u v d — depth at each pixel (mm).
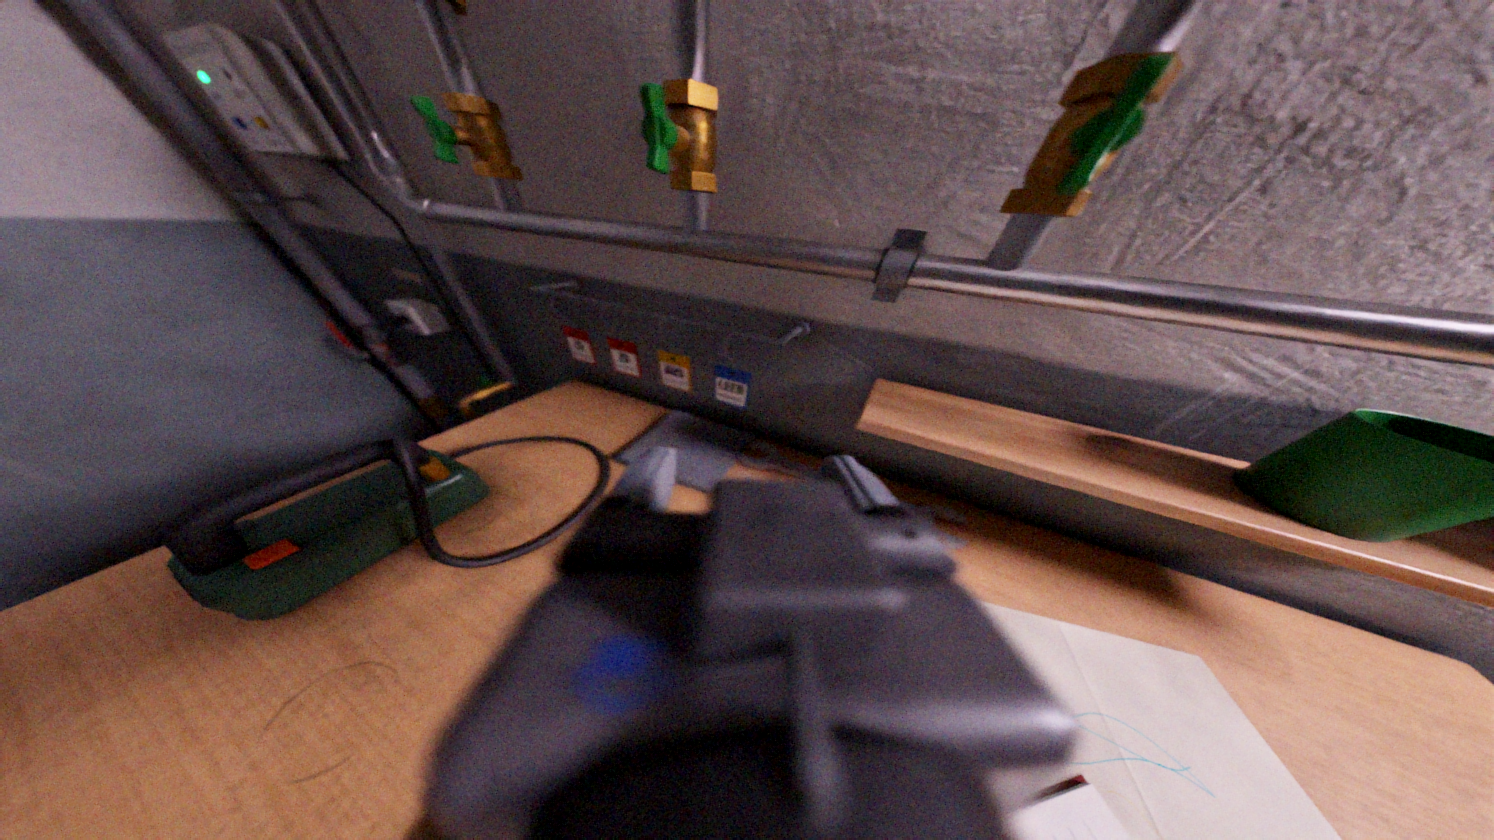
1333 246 196
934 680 51
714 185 235
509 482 399
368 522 282
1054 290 184
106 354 614
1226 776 222
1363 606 318
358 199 584
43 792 181
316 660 239
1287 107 175
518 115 359
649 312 379
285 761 197
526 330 631
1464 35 147
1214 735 240
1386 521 196
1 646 232
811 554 54
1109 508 363
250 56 414
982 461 267
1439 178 170
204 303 679
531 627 54
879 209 278
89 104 524
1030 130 217
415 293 718
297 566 250
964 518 392
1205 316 166
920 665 53
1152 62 111
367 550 287
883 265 209
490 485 393
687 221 251
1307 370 233
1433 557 202
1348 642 308
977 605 66
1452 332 139
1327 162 180
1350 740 244
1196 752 231
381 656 244
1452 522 185
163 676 225
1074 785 212
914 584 70
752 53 248
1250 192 196
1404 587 294
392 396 1010
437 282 651
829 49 231
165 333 656
